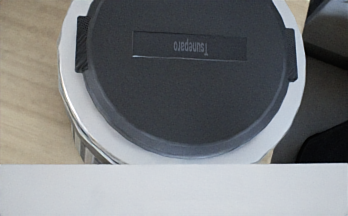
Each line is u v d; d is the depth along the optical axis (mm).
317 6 478
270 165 65
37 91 300
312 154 494
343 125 453
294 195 56
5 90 297
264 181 60
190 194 56
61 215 51
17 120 294
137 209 52
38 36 307
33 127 295
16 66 301
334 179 60
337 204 53
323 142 480
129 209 52
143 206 53
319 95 588
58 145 295
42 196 55
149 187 58
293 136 572
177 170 63
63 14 312
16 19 308
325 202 54
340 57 589
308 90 587
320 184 59
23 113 296
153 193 56
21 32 306
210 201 54
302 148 530
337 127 469
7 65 301
